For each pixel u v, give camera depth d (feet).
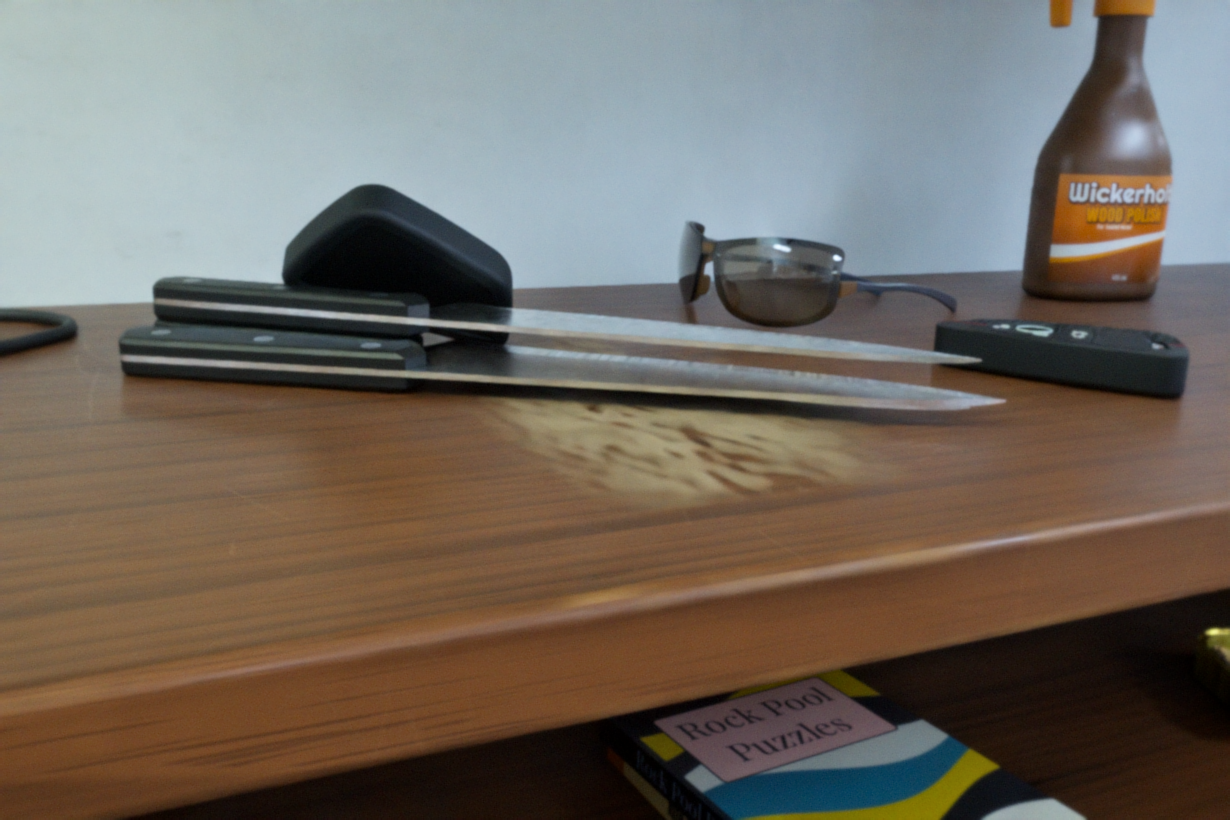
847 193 2.537
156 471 1.053
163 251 1.973
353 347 1.366
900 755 1.755
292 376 1.374
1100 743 1.995
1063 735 2.018
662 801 1.746
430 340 1.698
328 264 1.510
